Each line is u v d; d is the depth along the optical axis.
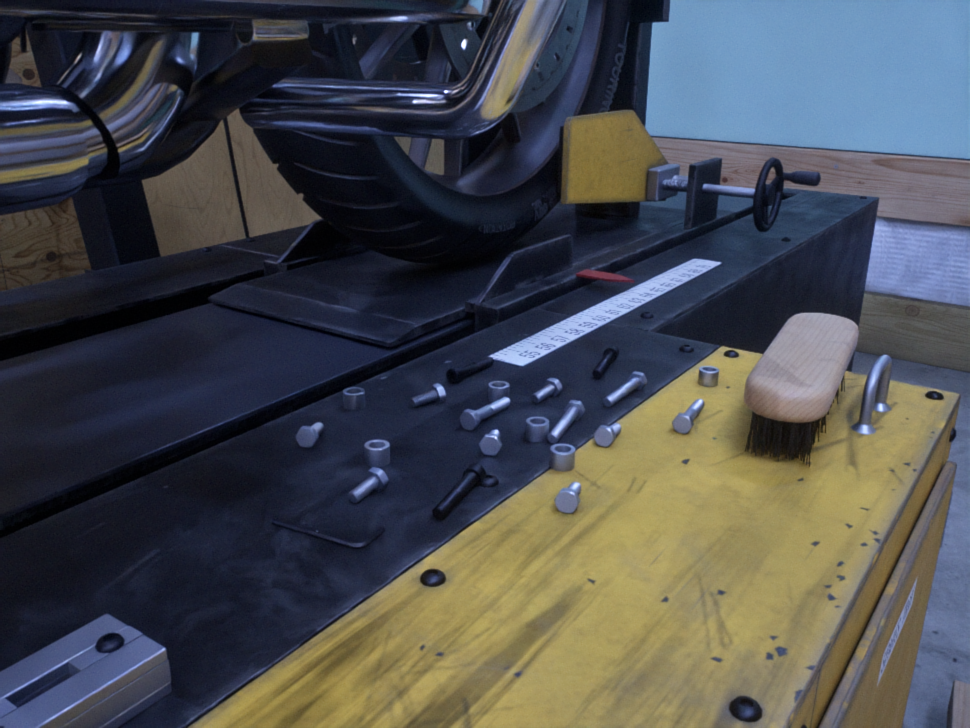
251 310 0.877
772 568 0.453
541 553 0.464
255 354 0.774
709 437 0.601
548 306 0.890
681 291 0.948
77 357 0.762
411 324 0.813
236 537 0.476
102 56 0.436
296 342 0.805
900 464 0.566
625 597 0.428
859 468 0.560
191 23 0.425
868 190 2.061
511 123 1.069
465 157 1.137
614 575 0.446
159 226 2.156
